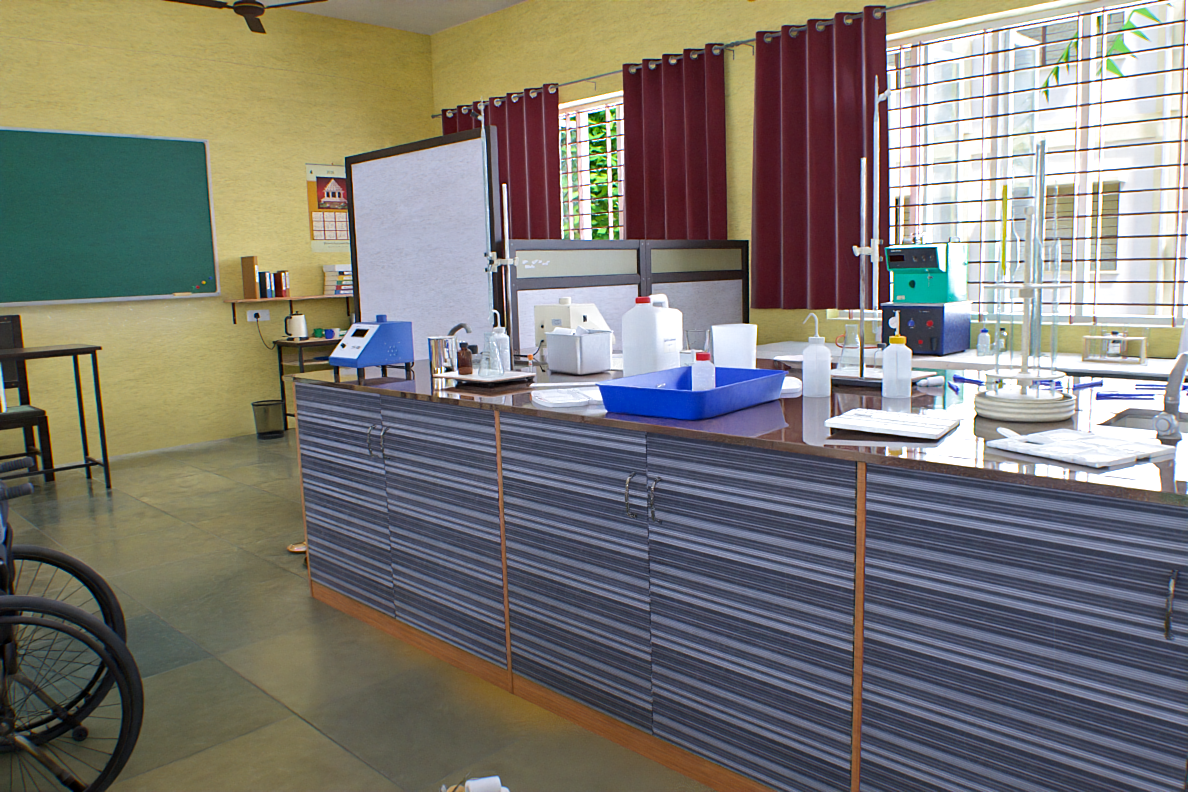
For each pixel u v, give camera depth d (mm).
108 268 6468
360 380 3191
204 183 6918
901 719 1782
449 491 2794
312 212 7603
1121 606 1465
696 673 2158
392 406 2966
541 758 2333
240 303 7223
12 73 5932
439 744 2417
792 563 1923
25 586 3759
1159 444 1666
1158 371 3894
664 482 2155
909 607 1741
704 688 2146
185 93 6772
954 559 1664
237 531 4528
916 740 1763
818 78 5463
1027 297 2030
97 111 6339
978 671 1656
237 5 5937
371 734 2478
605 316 5110
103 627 2059
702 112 6175
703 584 2108
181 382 6933
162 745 2434
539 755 2348
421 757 2352
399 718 2566
